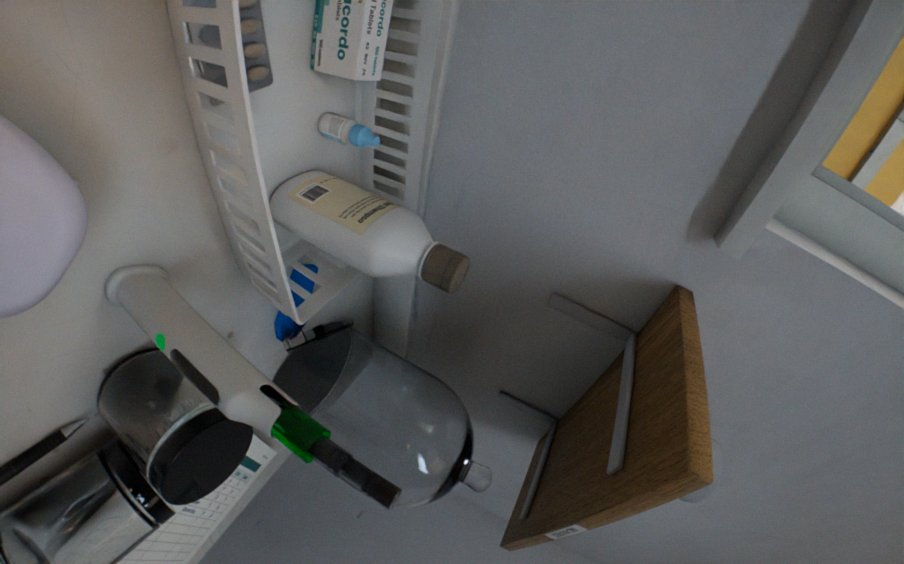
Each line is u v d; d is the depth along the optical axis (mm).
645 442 220
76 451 148
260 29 172
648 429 226
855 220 234
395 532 860
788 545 446
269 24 177
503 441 629
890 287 236
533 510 376
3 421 102
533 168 312
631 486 205
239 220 194
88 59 100
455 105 310
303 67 220
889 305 209
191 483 158
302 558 741
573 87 257
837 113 159
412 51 281
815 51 162
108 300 153
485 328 465
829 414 289
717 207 253
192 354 137
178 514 241
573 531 269
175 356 136
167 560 237
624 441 248
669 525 565
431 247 236
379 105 328
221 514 310
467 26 264
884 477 285
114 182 136
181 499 152
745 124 211
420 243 237
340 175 321
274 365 344
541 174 312
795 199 256
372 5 191
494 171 332
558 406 491
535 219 341
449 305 472
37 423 121
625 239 308
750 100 201
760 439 353
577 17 225
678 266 297
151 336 142
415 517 907
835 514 356
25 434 115
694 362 224
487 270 406
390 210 250
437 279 233
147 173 152
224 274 237
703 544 559
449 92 305
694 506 493
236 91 125
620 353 379
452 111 315
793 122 187
